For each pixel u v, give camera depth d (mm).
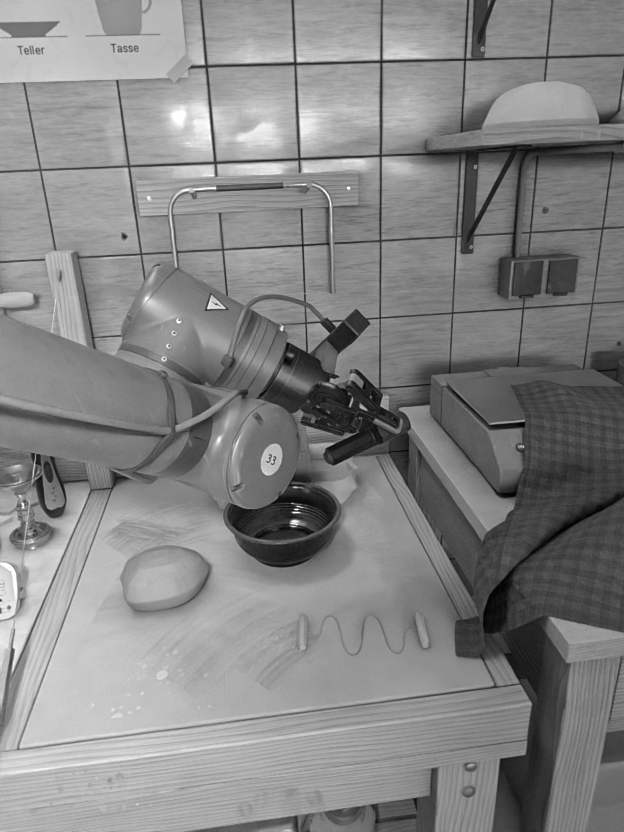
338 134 1096
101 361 440
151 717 696
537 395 1026
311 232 1153
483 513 885
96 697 726
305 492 1043
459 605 854
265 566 953
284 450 566
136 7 988
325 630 815
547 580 723
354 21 1034
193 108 1053
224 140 1077
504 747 716
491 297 1243
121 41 1003
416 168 1134
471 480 978
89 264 1126
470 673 737
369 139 1105
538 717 775
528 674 814
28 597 906
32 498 1173
